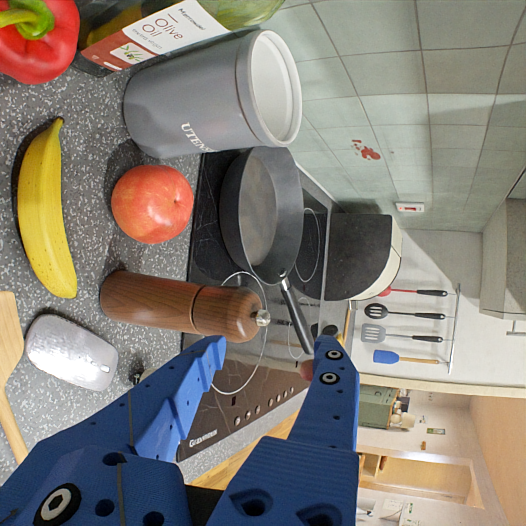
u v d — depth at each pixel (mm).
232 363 582
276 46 335
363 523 2504
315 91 472
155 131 346
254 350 651
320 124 580
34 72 200
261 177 626
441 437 4451
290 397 836
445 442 4253
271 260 657
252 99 283
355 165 761
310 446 56
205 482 2112
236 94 288
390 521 2510
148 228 327
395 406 5161
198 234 483
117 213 327
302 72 426
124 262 374
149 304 313
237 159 524
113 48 251
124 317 334
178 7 205
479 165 634
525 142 488
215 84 292
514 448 2595
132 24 223
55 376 276
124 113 347
